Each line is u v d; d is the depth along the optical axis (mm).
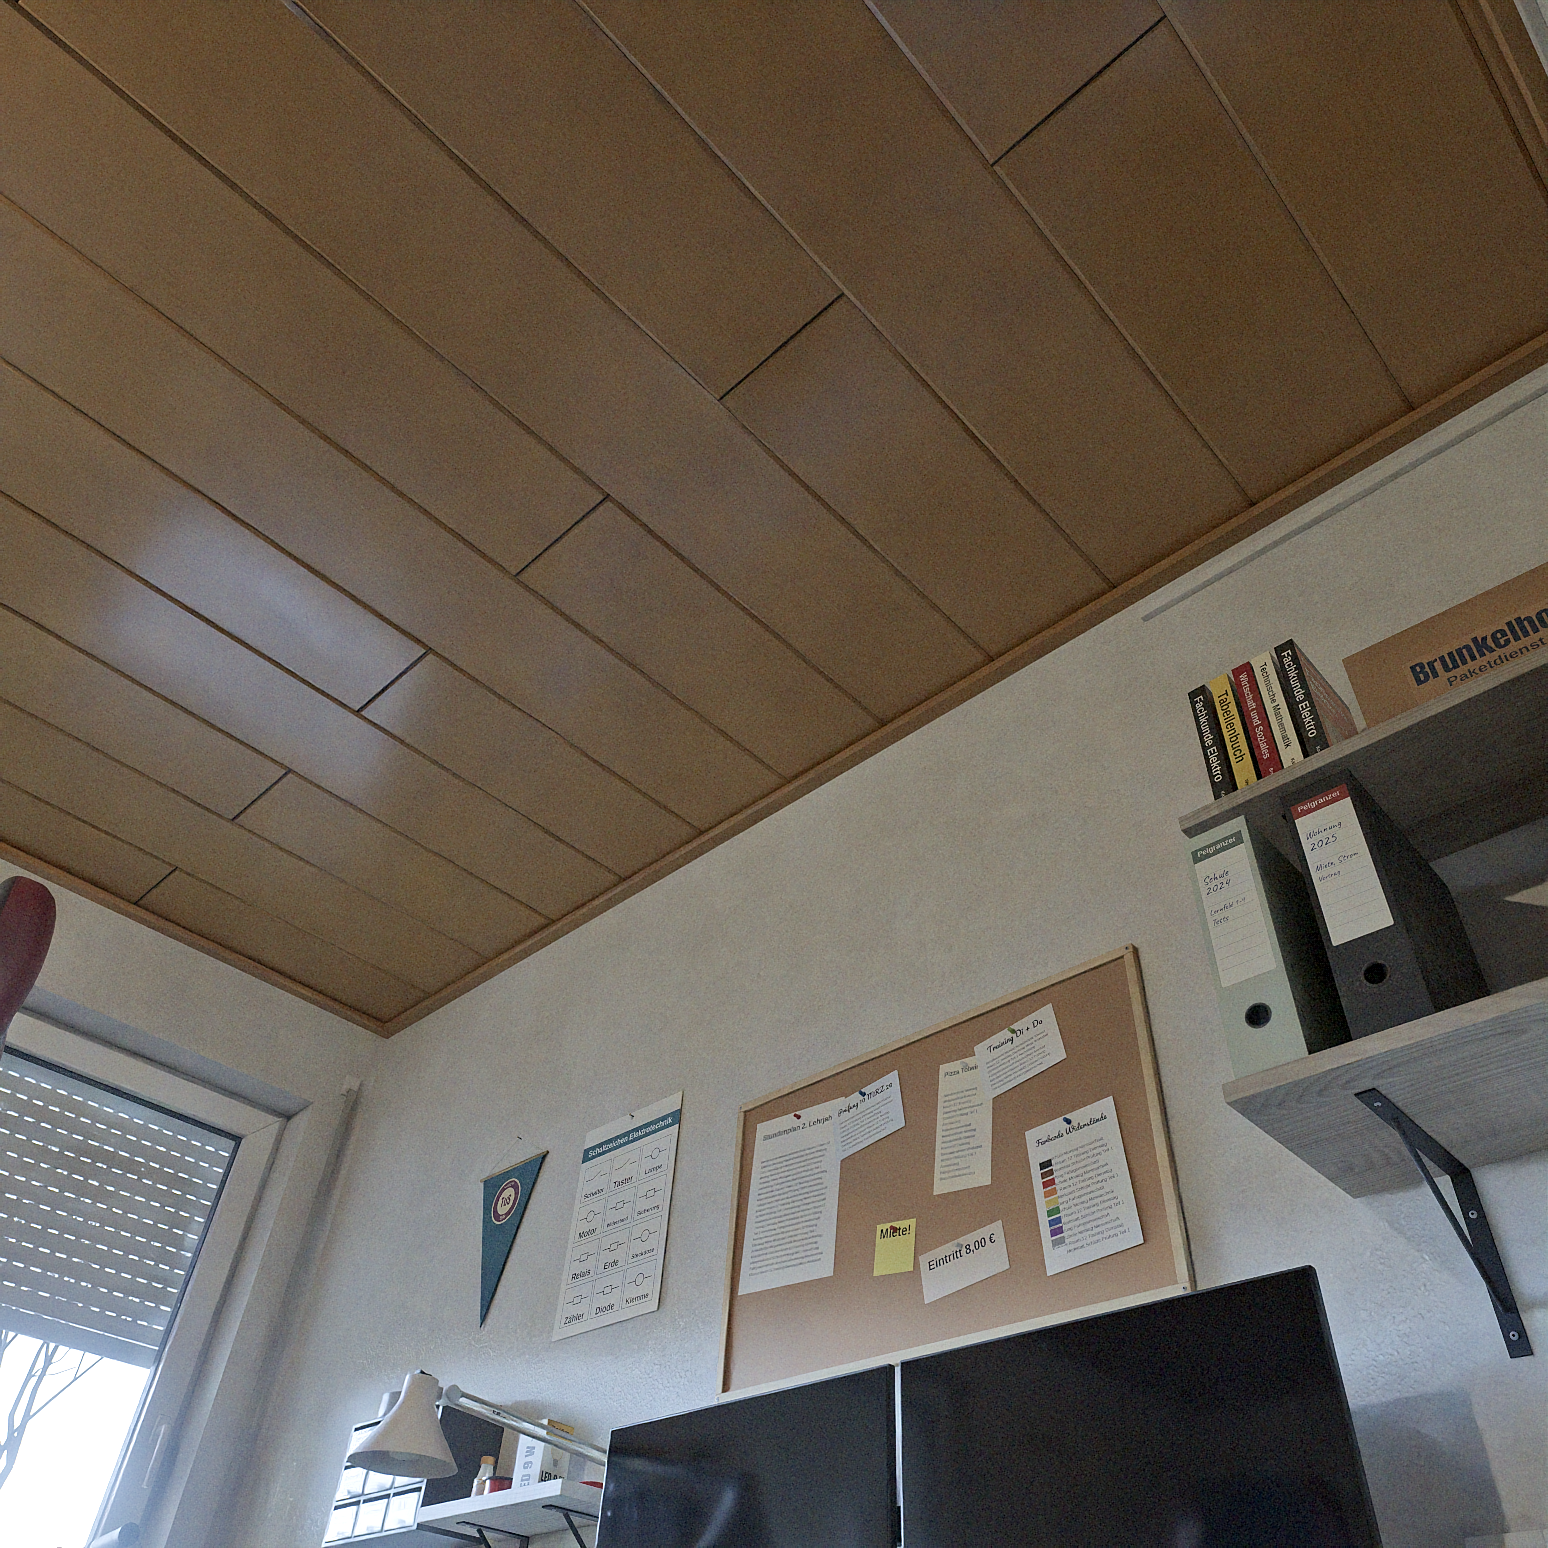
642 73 1642
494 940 3190
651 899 2906
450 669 2473
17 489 2192
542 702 2531
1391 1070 1191
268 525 2225
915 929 2189
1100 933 1884
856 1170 1970
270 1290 3001
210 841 2932
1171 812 1911
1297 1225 1439
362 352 1961
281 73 1659
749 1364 1912
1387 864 1296
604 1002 2809
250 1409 2825
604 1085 2628
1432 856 1552
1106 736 2105
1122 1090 1697
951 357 1921
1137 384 1940
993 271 1816
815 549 2209
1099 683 2190
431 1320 2619
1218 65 1599
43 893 959
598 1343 2201
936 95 1646
